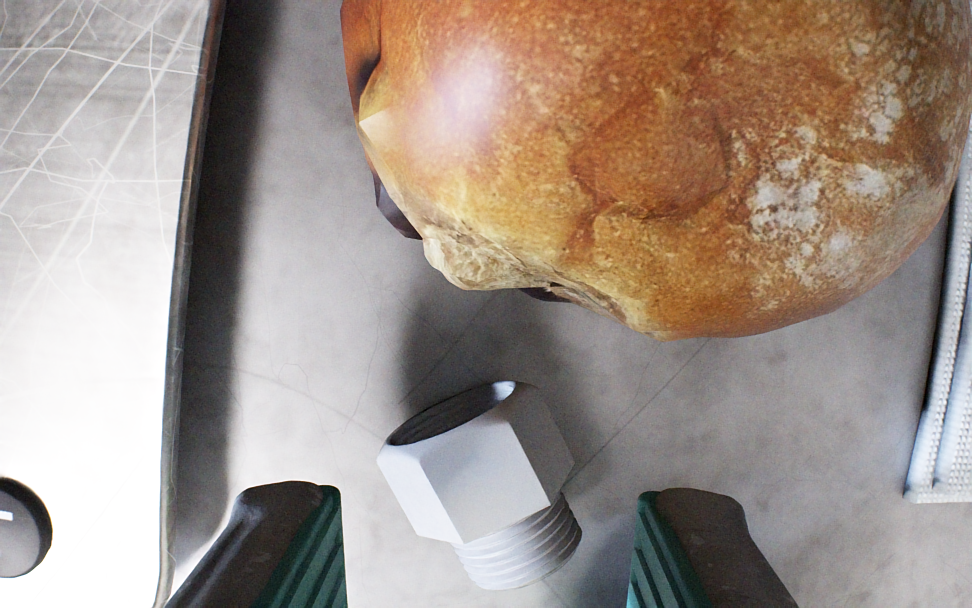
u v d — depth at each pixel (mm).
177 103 111
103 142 110
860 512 149
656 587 87
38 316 111
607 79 81
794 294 98
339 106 132
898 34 78
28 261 110
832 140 85
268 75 130
